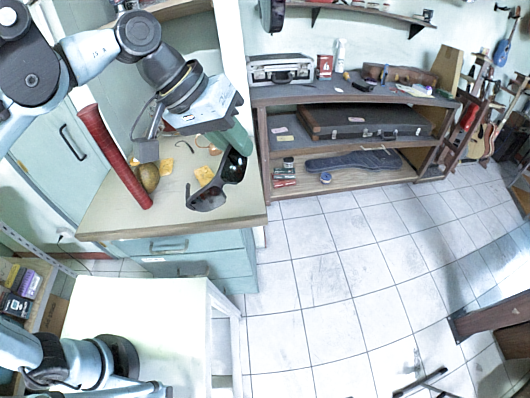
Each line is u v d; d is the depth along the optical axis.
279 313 0.924
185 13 0.567
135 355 0.330
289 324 0.879
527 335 0.327
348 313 0.868
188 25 0.677
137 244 0.491
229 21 0.361
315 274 1.047
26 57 0.062
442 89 0.865
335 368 0.694
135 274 1.134
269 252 1.179
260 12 0.541
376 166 1.391
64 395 0.089
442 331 0.662
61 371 0.161
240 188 0.451
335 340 0.787
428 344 0.645
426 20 0.766
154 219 0.413
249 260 0.655
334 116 1.131
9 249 1.115
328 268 1.059
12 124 0.081
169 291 0.454
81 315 0.398
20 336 0.126
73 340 0.231
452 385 0.456
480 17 0.660
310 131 1.115
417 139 1.078
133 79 0.658
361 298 0.908
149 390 0.206
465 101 1.103
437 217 1.154
